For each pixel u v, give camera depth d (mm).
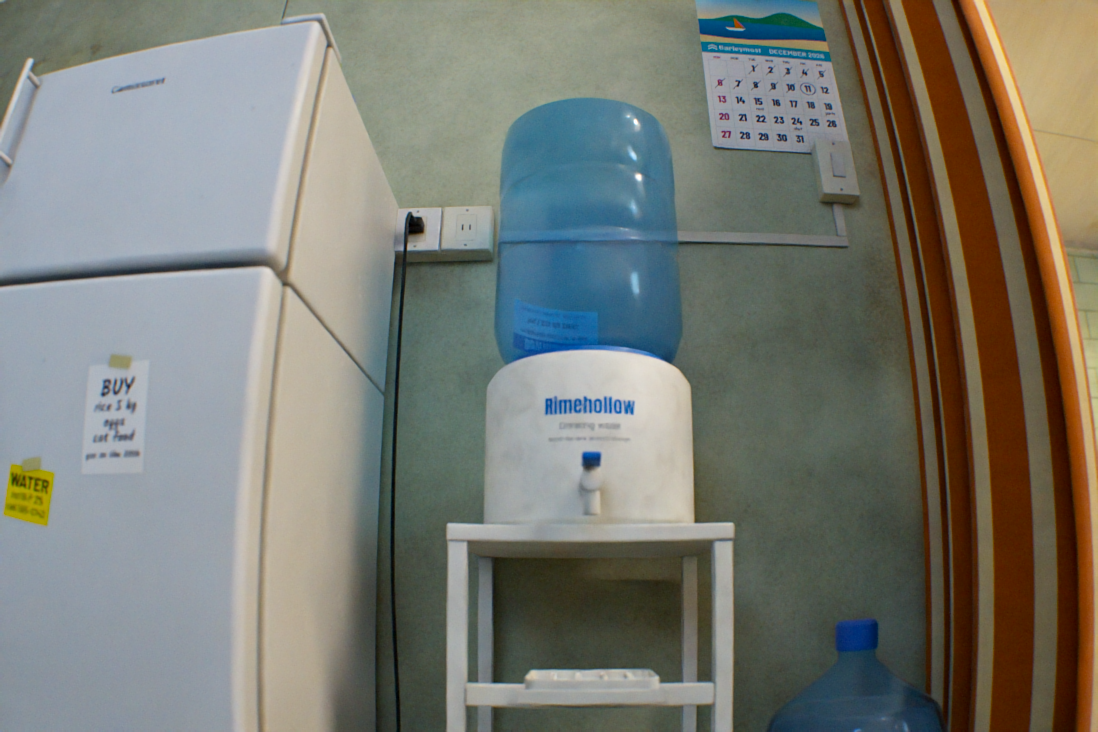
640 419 977
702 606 1211
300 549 860
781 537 1238
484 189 1421
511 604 1220
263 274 775
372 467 1199
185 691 658
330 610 957
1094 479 817
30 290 781
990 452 923
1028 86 3023
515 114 1466
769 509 1251
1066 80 2915
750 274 1364
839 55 1502
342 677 986
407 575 1235
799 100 1464
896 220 1234
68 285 781
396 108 1479
